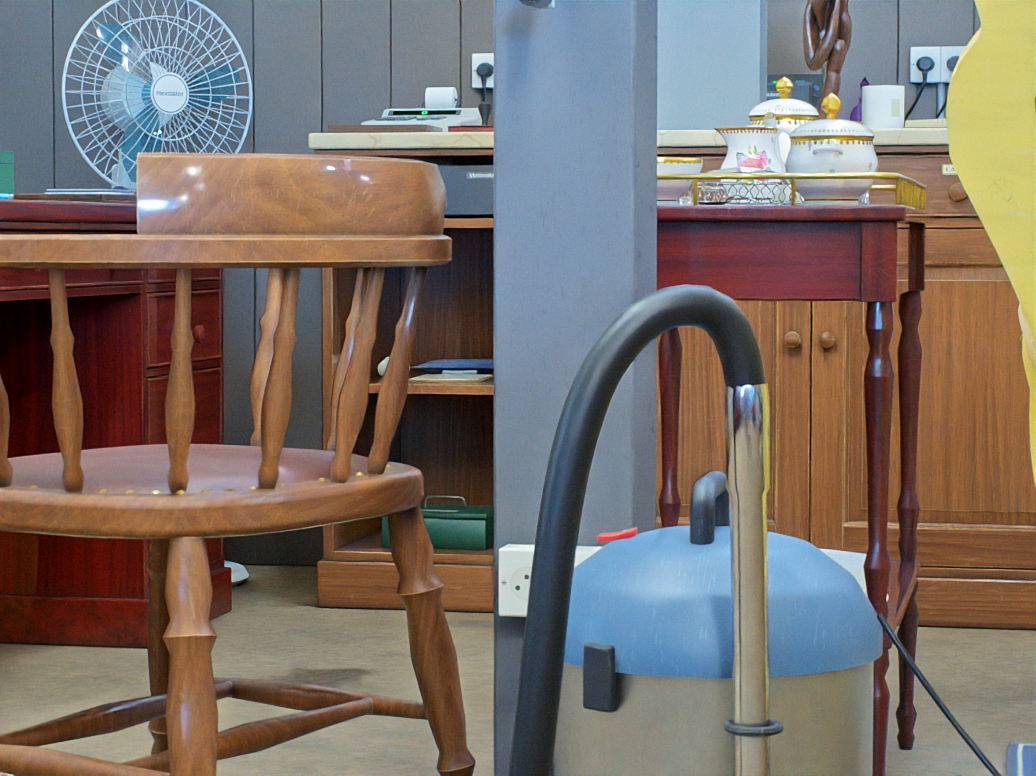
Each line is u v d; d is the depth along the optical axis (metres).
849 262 2.802
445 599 4.733
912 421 3.430
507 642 2.624
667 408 3.497
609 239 2.578
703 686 2.116
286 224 2.440
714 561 2.160
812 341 4.576
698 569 2.153
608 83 2.569
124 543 4.314
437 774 3.301
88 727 2.722
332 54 5.314
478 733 3.574
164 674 2.985
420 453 5.270
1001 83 2.094
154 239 2.392
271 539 5.397
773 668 2.112
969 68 2.096
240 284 5.384
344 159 2.487
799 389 4.586
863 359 4.563
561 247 2.589
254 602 4.860
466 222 4.696
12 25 5.458
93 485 2.495
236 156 2.422
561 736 2.208
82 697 3.854
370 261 2.497
